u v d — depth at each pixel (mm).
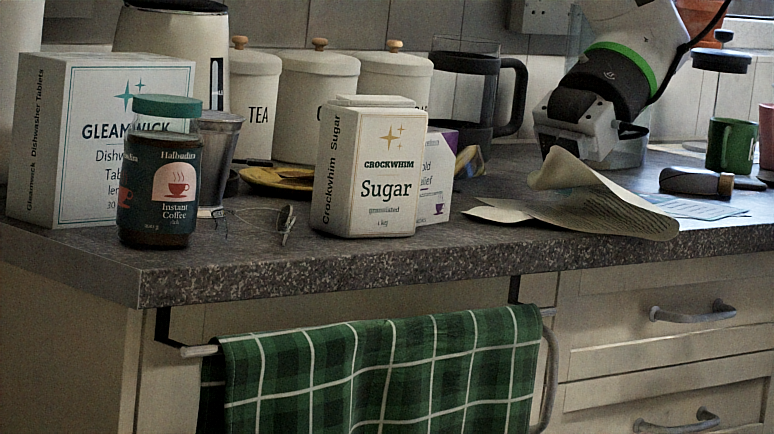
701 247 2341
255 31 2587
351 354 1906
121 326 1795
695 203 2528
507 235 2141
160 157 1834
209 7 2150
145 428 1829
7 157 2060
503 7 2914
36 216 1913
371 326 1929
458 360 2019
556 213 2322
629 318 2332
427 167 2132
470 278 2061
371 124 2002
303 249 1934
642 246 2259
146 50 2133
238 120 2038
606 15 2385
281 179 2334
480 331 2034
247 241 1946
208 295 1812
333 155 2022
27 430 1912
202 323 1854
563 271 2215
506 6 2918
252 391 1825
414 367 1975
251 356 1814
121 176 1860
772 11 6457
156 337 1814
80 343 1842
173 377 1841
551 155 2281
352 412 1931
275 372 1837
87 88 1897
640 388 2362
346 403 1909
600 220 2303
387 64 2590
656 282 2342
